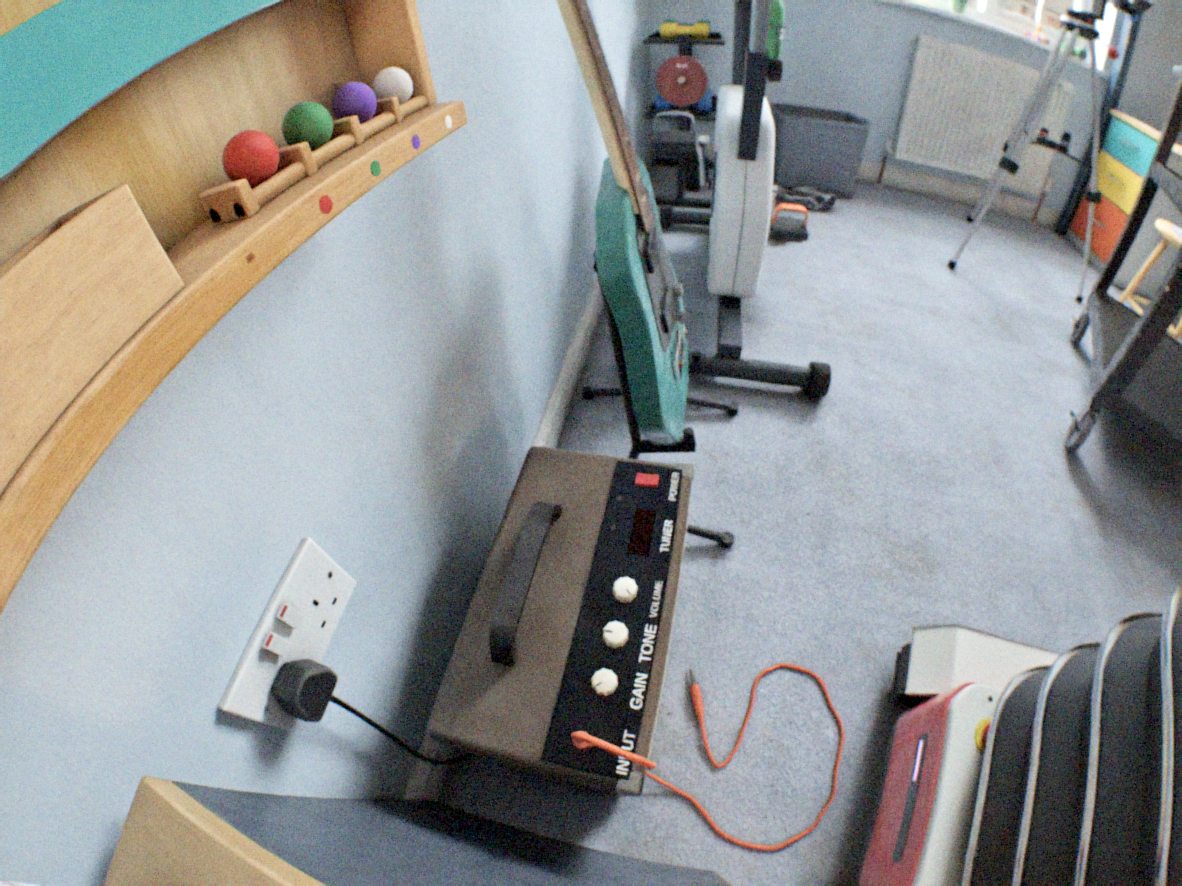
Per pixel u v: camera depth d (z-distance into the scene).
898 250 1.452
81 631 0.165
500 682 0.401
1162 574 0.584
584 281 1.125
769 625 0.723
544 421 0.929
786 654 0.688
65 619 0.157
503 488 0.778
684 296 1.325
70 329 0.103
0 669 0.117
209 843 0.148
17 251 0.108
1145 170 0.924
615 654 0.407
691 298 1.316
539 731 0.370
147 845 0.142
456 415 0.580
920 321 1.183
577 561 0.473
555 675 0.401
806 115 1.724
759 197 0.904
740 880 0.484
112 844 0.154
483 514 0.708
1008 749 0.324
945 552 0.748
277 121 0.228
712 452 0.962
